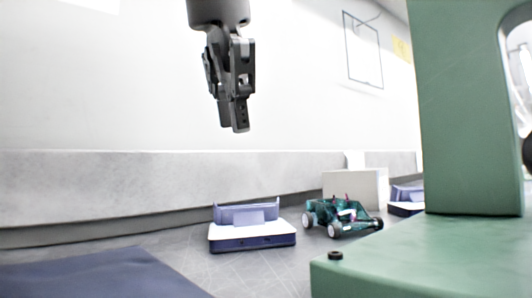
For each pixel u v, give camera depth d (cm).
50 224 32.3
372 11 108.6
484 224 24.8
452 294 12.7
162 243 36.8
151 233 42.9
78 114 39.2
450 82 30.9
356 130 89.3
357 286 16.7
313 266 19.4
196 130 52.0
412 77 128.4
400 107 114.6
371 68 101.4
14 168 30.2
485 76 28.1
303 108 73.2
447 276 14.7
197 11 29.0
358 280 16.7
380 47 108.9
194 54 53.5
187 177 45.6
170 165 43.9
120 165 38.9
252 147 60.3
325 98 80.2
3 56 33.0
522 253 16.1
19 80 34.3
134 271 22.3
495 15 27.3
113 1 44.1
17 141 33.5
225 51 29.8
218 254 31.5
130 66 45.2
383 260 18.5
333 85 83.7
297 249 32.1
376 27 108.9
